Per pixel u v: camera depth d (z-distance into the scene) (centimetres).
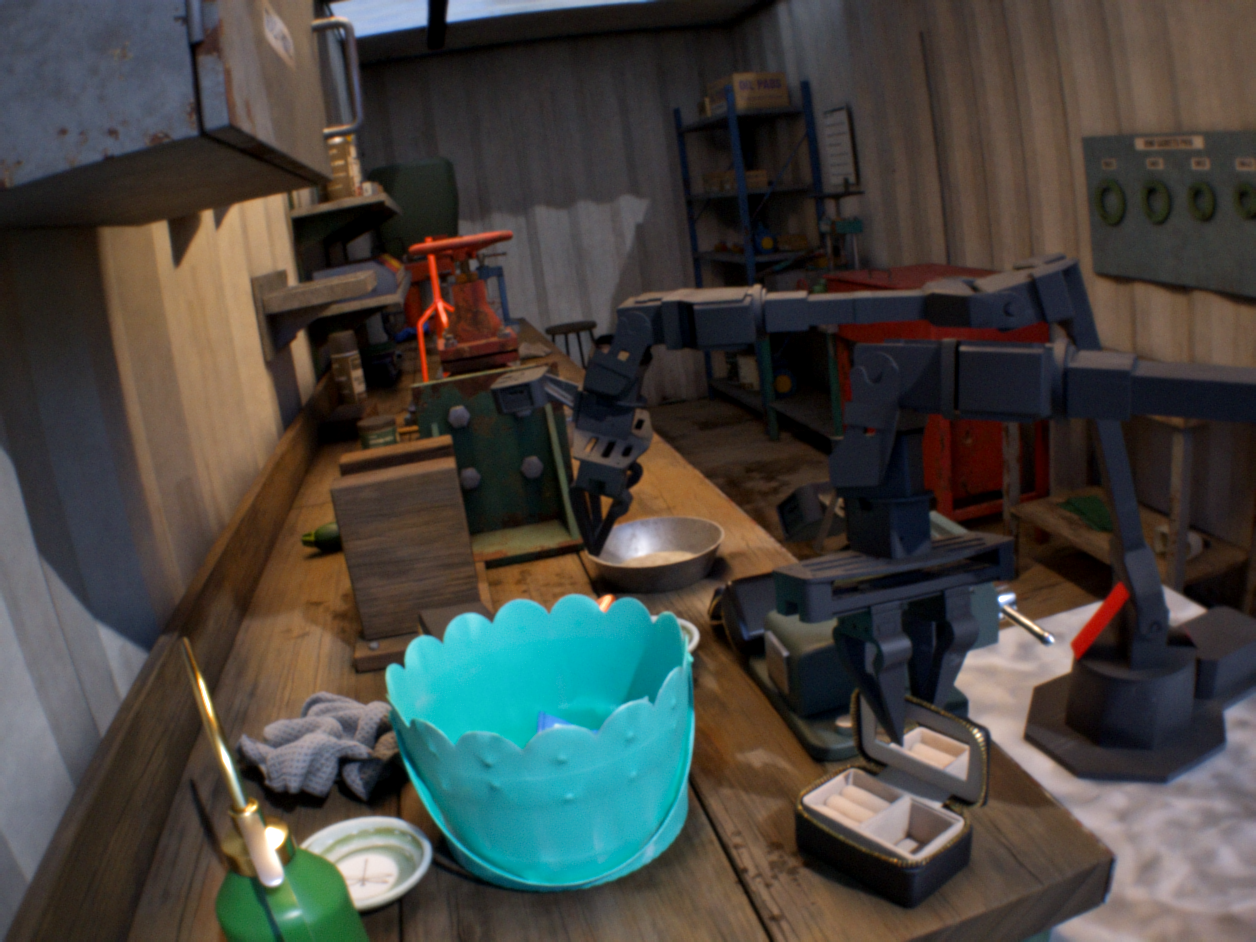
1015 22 280.1
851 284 336.2
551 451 118.4
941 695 53.0
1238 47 186.7
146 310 96.7
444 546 89.1
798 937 48.0
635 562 106.2
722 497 124.8
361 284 159.3
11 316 64.0
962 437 308.6
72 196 50.7
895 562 50.8
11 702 51.0
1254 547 215.3
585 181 560.7
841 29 409.5
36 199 46.9
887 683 51.1
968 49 316.2
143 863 57.5
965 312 68.9
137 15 39.3
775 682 73.0
